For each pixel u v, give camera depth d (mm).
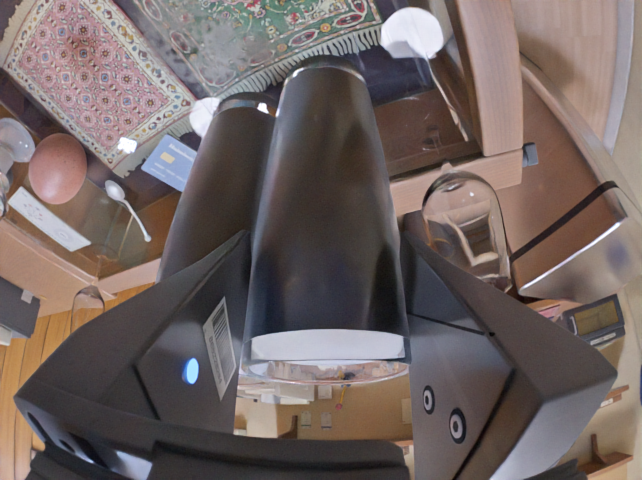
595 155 412
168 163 246
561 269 469
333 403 1764
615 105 908
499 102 191
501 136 218
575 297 613
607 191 369
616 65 761
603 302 1011
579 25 690
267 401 1552
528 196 561
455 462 52
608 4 550
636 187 949
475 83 182
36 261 408
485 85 181
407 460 1400
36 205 279
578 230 426
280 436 1596
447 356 64
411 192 282
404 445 1258
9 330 496
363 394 1717
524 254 547
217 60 172
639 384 923
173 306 57
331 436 1656
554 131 494
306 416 1787
